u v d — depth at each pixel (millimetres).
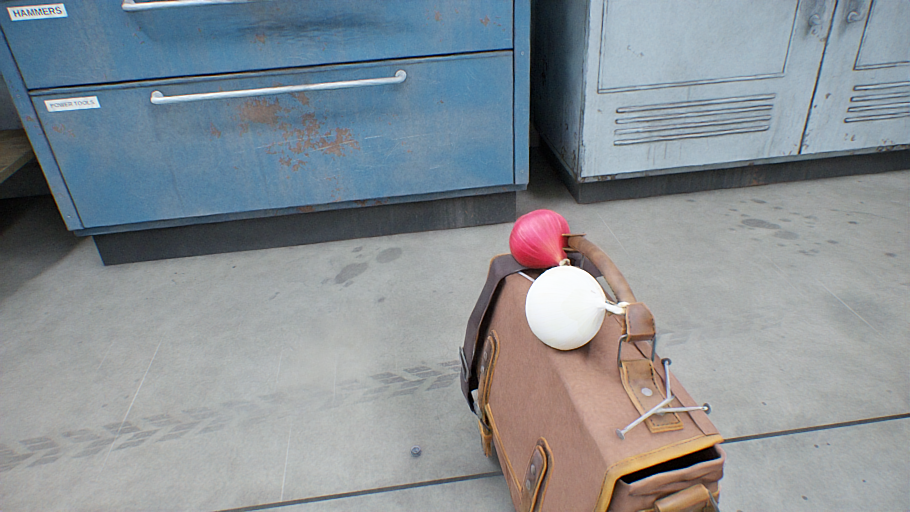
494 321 807
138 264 1485
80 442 993
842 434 923
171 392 1084
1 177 1451
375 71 1284
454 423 985
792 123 1528
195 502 881
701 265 1346
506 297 762
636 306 587
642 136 1494
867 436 918
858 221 1476
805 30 1411
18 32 1164
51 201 1844
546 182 1769
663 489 523
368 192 1420
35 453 978
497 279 777
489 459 919
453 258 1429
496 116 1367
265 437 981
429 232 1546
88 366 1159
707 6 1355
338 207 1454
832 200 1577
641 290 1277
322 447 956
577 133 1504
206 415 1031
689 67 1421
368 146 1365
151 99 1226
